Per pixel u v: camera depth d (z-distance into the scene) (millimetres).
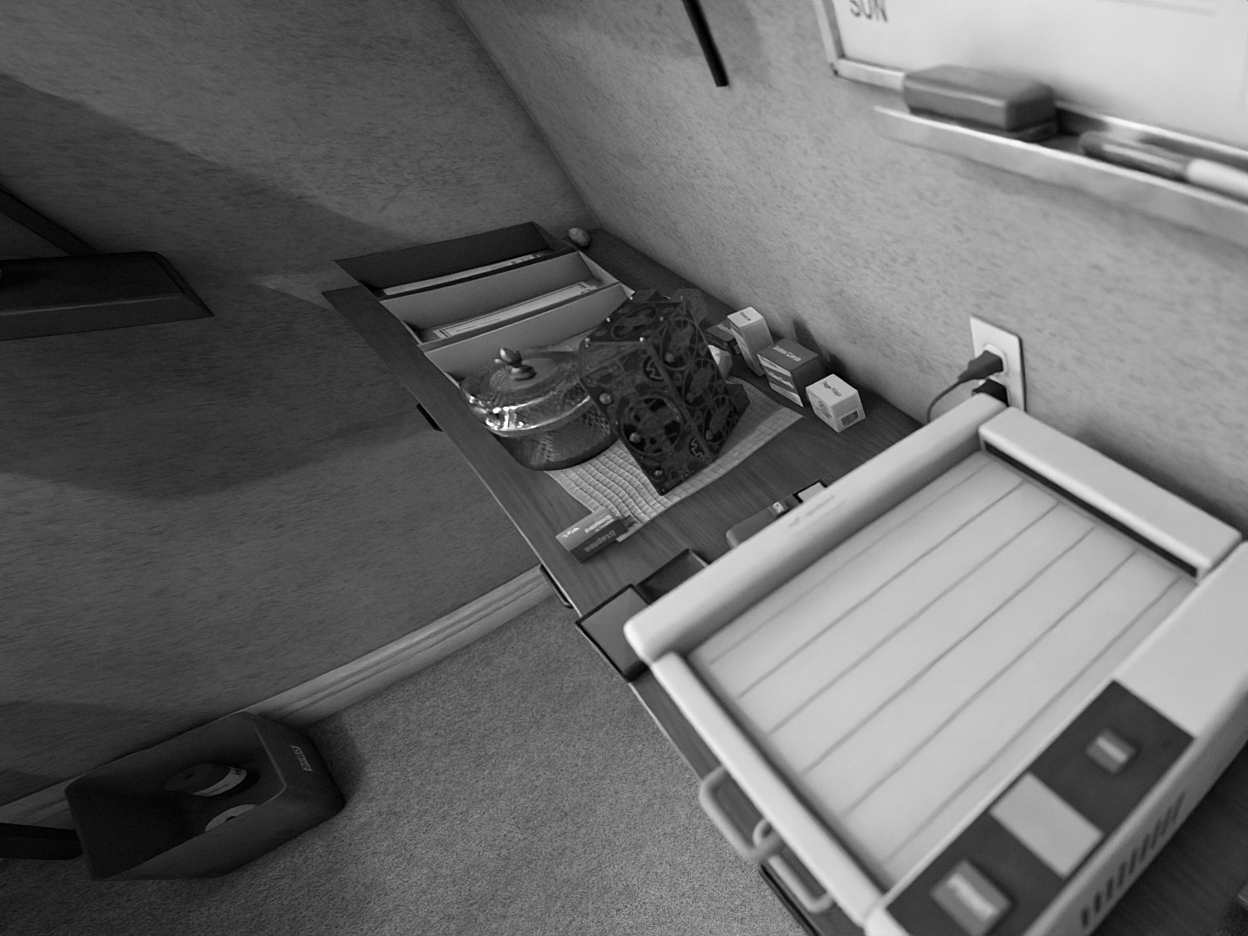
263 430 1135
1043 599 469
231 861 1190
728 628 448
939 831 363
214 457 1118
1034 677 429
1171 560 484
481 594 1514
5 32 880
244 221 1023
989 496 534
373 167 1073
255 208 1024
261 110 991
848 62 500
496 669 1489
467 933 1128
